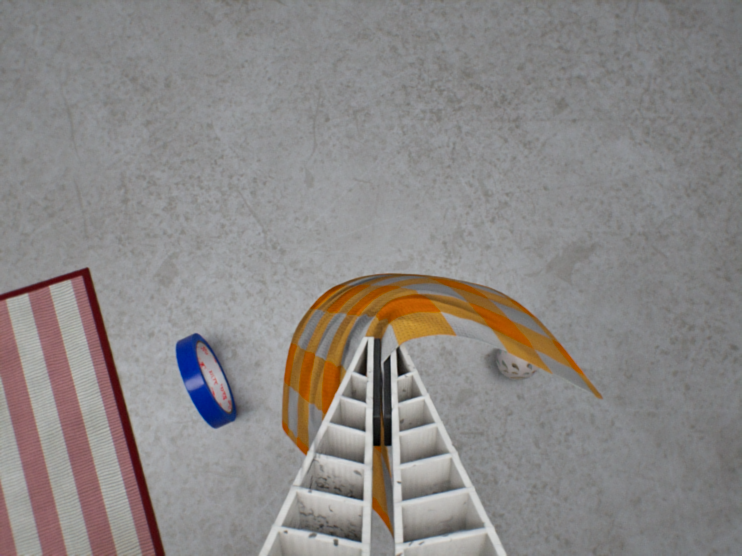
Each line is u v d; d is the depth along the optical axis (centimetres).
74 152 67.7
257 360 64.4
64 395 63.2
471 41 70.5
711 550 62.0
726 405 64.3
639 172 68.2
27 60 69.4
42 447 62.3
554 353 21.9
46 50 69.6
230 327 64.9
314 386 25.4
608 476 63.0
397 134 68.6
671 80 70.0
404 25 70.7
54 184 67.1
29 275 65.5
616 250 66.8
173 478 62.4
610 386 64.4
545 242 66.8
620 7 71.4
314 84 69.4
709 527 62.3
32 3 70.5
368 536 11.6
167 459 62.7
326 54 70.0
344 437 14.2
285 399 31.1
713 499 62.8
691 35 70.9
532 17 71.1
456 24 70.8
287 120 68.7
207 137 68.2
